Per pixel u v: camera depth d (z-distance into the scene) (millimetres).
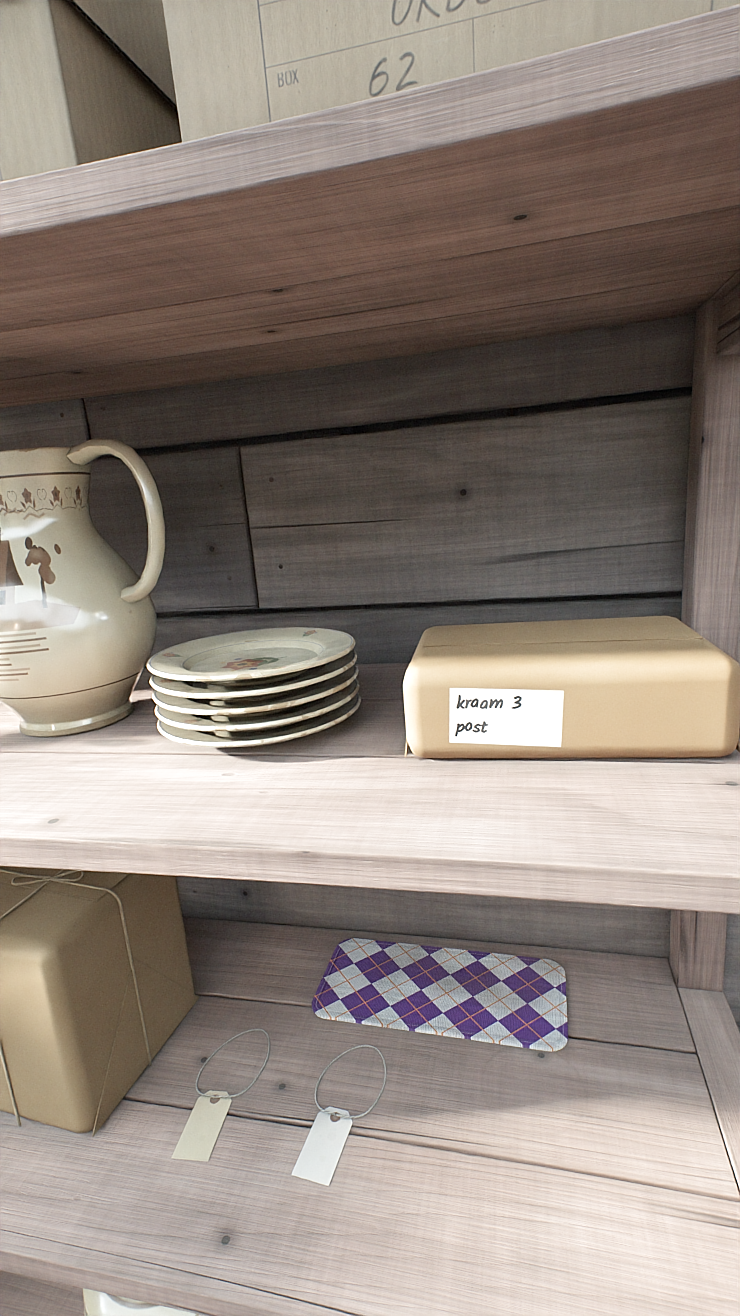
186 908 920
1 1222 548
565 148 274
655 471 641
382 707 599
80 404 761
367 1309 469
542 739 447
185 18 322
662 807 382
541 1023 686
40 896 637
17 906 623
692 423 611
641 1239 497
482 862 344
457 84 258
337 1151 576
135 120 401
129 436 756
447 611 724
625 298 519
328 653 528
